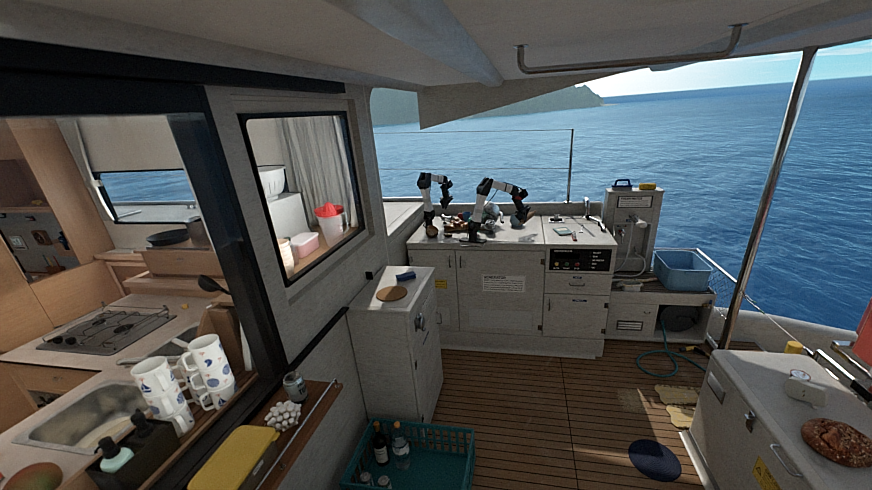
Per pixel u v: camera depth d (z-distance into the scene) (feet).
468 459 5.764
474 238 8.425
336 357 5.828
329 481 5.692
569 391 8.046
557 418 7.373
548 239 8.344
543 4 2.569
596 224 9.161
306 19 2.568
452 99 9.669
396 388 6.555
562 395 7.948
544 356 9.220
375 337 6.159
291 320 4.670
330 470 5.715
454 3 2.411
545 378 8.474
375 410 6.897
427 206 9.429
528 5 2.570
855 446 4.014
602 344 8.909
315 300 5.203
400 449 6.220
